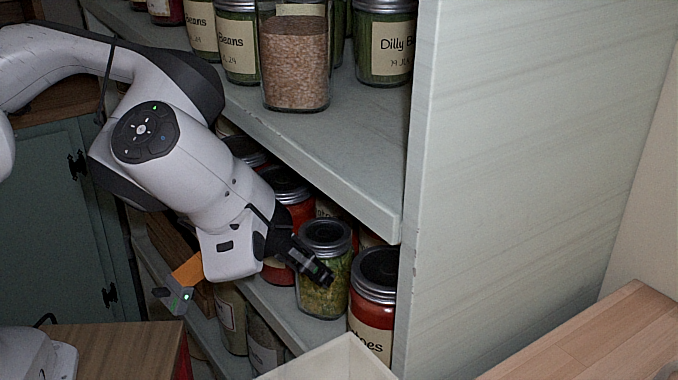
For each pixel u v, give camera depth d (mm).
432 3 420
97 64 692
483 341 674
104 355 754
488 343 683
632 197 730
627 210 741
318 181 619
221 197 610
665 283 727
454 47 442
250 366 1212
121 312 1778
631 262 758
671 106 658
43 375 681
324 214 932
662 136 676
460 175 514
